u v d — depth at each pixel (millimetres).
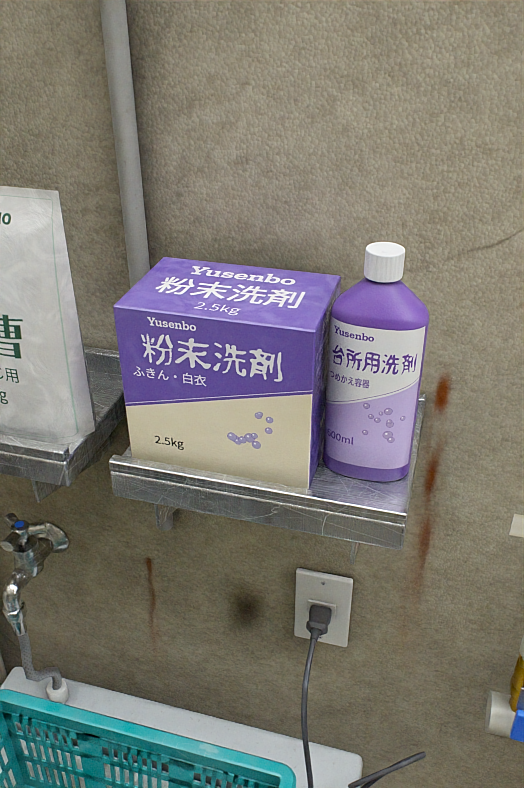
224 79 614
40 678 980
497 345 671
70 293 639
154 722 1007
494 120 573
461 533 796
